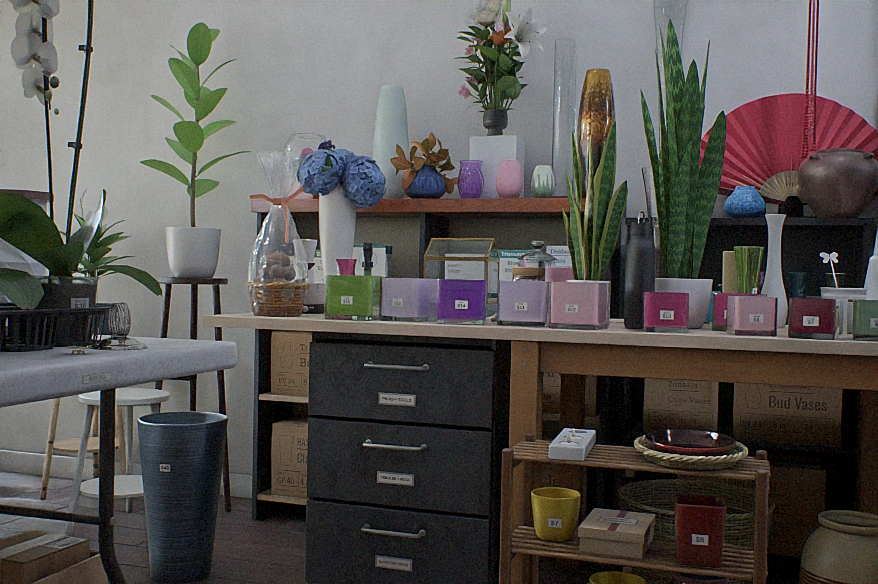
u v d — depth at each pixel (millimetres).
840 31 2898
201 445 2560
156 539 2575
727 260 2449
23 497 3505
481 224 3251
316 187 2860
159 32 3675
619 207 2340
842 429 2892
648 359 2122
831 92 2909
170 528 2559
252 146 3552
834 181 2627
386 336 2380
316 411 2423
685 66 3046
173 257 3308
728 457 1834
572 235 2356
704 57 3027
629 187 3108
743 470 1876
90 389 1328
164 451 2534
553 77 3184
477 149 3084
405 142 3208
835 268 2892
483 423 2281
